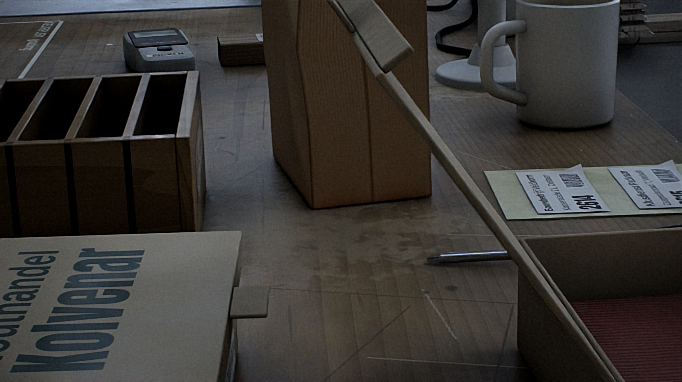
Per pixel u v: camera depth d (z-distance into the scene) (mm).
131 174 733
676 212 830
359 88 845
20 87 880
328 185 856
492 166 941
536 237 629
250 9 1600
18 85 879
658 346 577
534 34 1013
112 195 736
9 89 880
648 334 590
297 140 857
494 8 1180
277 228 826
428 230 814
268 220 841
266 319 689
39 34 1480
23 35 1481
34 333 527
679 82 5144
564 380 556
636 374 551
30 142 727
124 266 597
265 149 1001
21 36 1476
